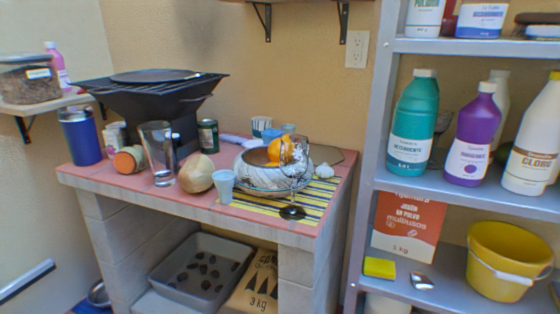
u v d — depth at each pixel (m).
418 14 0.664
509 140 0.946
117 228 1.132
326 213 0.767
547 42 0.569
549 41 0.583
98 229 1.099
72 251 1.420
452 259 1.050
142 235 1.255
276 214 0.760
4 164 1.118
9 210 1.157
